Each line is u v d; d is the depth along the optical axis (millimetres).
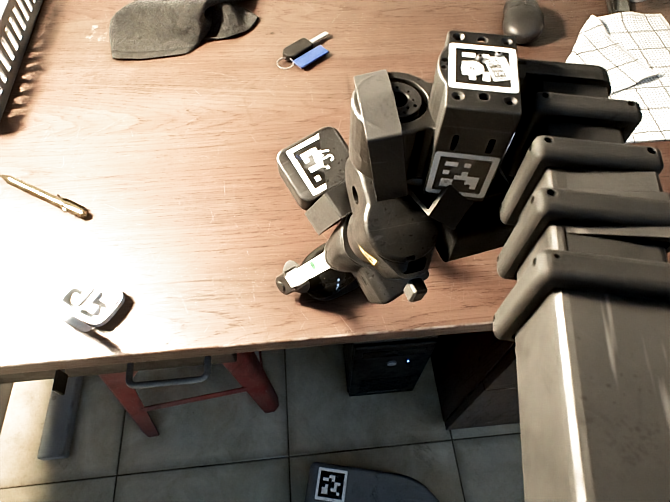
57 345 514
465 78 210
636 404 146
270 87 726
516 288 185
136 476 1134
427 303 548
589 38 787
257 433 1188
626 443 140
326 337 525
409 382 1163
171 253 574
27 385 1237
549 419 157
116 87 718
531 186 210
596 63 759
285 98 715
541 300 174
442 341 1133
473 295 554
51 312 475
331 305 544
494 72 212
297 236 591
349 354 1045
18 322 526
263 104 707
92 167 639
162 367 664
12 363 503
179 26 748
